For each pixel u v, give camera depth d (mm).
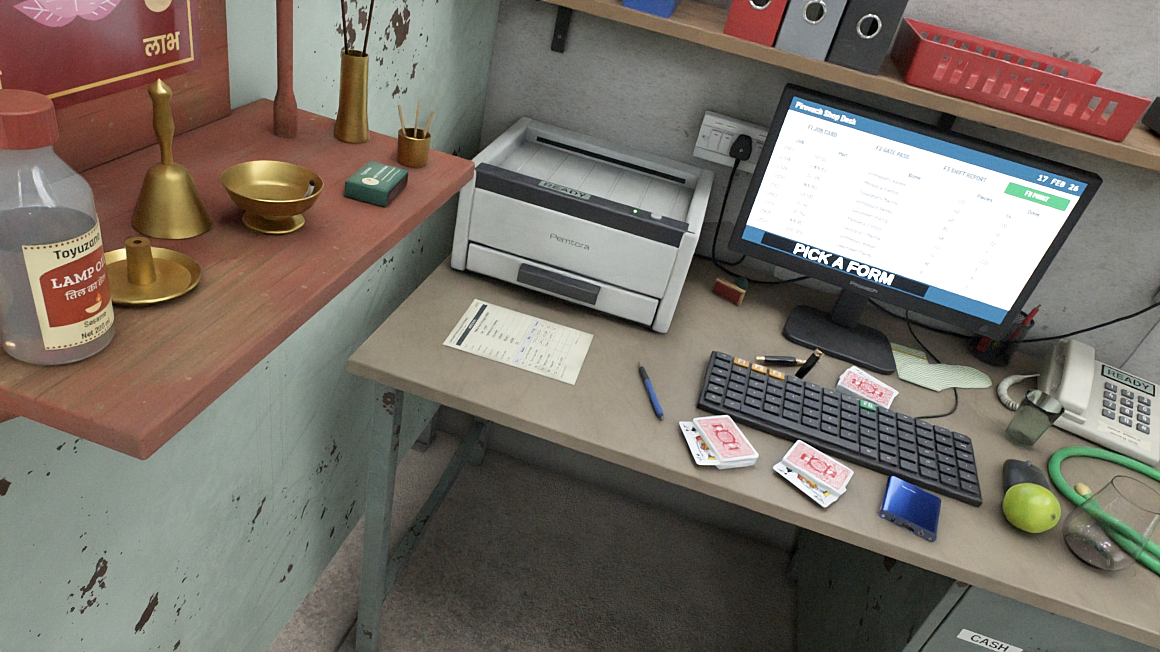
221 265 528
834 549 1565
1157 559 1066
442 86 1295
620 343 1239
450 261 1346
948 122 1354
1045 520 1016
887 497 1031
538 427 1032
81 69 563
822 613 1511
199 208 553
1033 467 1131
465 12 1290
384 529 1283
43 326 396
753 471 1040
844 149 1243
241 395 966
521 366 1126
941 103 1107
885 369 1329
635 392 1135
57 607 748
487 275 1300
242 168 586
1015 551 1016
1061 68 1257
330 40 906
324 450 1296
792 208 1317
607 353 1207
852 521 998
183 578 970
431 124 1301
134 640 903
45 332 398
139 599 886
